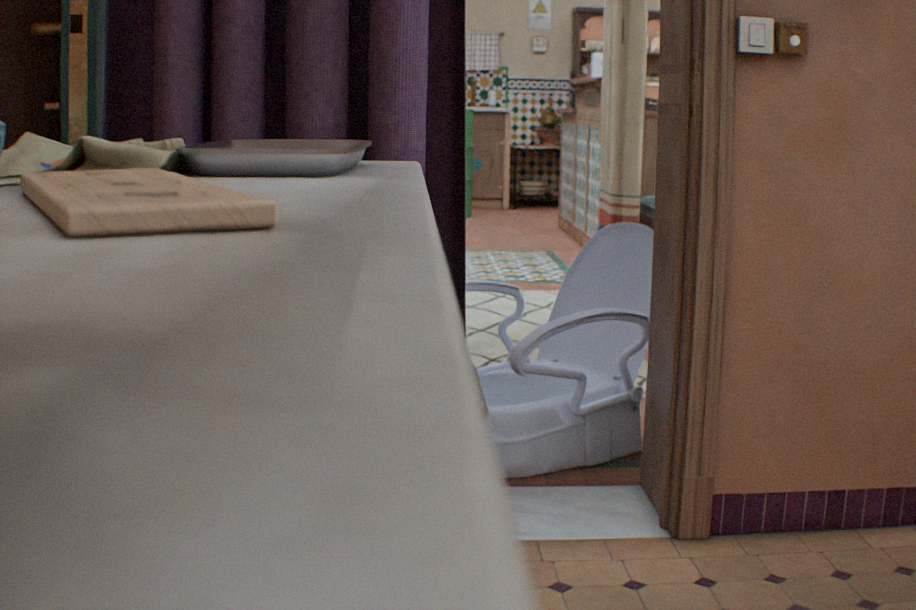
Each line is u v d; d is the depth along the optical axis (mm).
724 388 2379
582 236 7461
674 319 2404
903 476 2441
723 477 2415
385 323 291
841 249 2338
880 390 2400
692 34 2279
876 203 2324
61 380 224
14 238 457
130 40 1210
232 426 196
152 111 1233
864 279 2353
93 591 126
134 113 1230
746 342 2363
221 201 483
